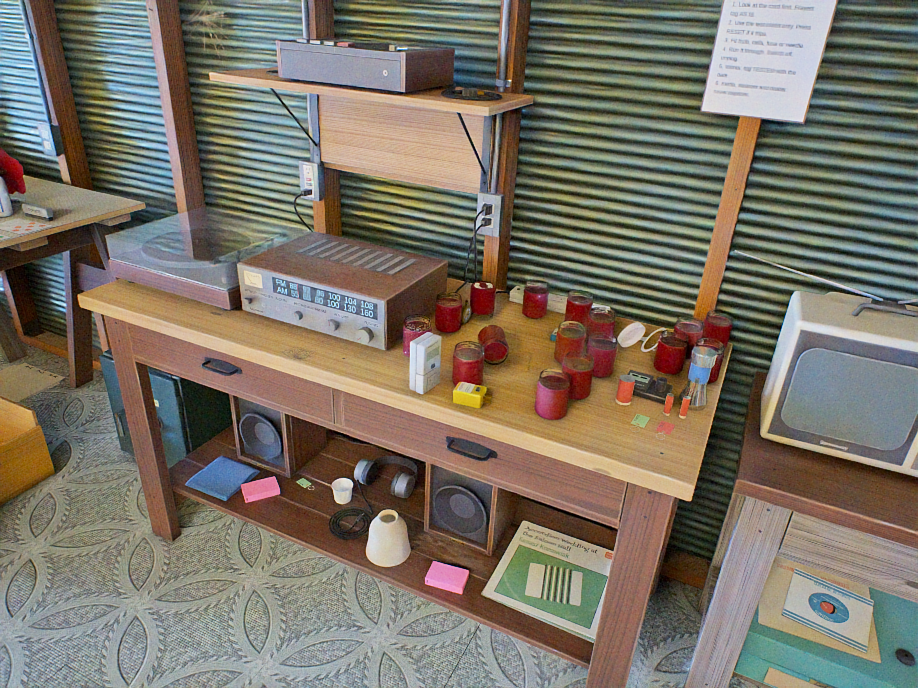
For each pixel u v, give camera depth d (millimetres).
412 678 1760
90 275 2570
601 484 1311
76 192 2428
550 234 1922
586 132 1756
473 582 1804
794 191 1605
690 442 1297
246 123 2233
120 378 1889
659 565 1997
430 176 1880
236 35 2107
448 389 1424
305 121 2129
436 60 1612
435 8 1800
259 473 2160
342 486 2088
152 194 2564
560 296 1839
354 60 1541
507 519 1956
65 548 2094
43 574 1998
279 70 1640
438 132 1814
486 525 1878
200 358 1693
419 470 2218
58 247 2373
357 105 1888
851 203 1563
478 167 1805
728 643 1525
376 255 1726
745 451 1384
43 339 3191
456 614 1951
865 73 1448
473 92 1568
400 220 2122
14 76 2634
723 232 1623
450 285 1942
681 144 1667
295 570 2065
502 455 1390
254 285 1632
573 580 1811
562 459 1280
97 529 2173
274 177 2270
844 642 1502
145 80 2347
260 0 2015
